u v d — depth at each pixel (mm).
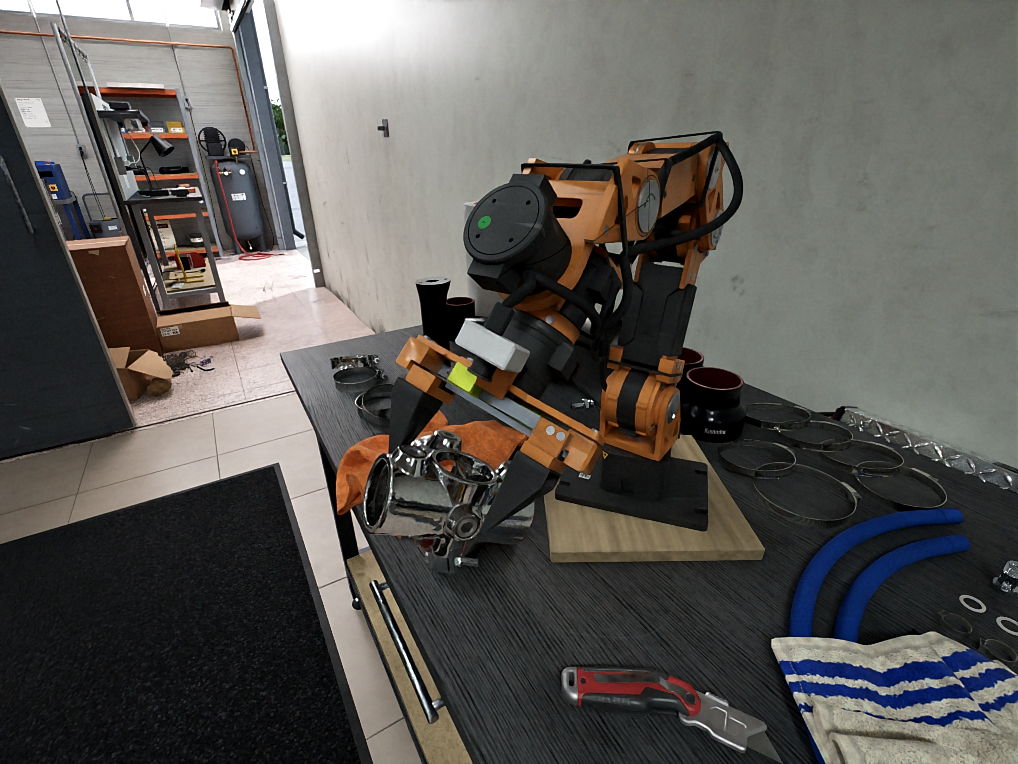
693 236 347
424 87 1951
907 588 503
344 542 1309
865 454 717
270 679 1232
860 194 762
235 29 5275
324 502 1854
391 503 308
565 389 925
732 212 363
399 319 2959
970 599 489
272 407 2546
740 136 903
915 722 372
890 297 760
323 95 3230
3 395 2060
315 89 3366
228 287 4800
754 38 841
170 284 4135
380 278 3099
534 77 1361
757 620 472
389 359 1071
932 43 651
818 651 419
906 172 707
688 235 346
